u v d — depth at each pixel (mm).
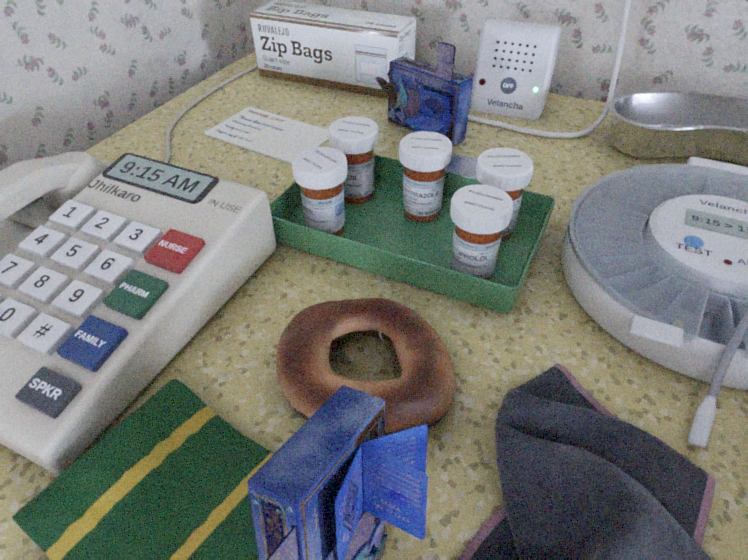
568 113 631
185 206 405
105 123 662
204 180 421
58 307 350
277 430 334
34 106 576
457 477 310
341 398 242
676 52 609
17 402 313
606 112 593
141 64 684
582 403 339
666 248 385
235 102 666
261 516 204
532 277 430
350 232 470
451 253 448
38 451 295
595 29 630
